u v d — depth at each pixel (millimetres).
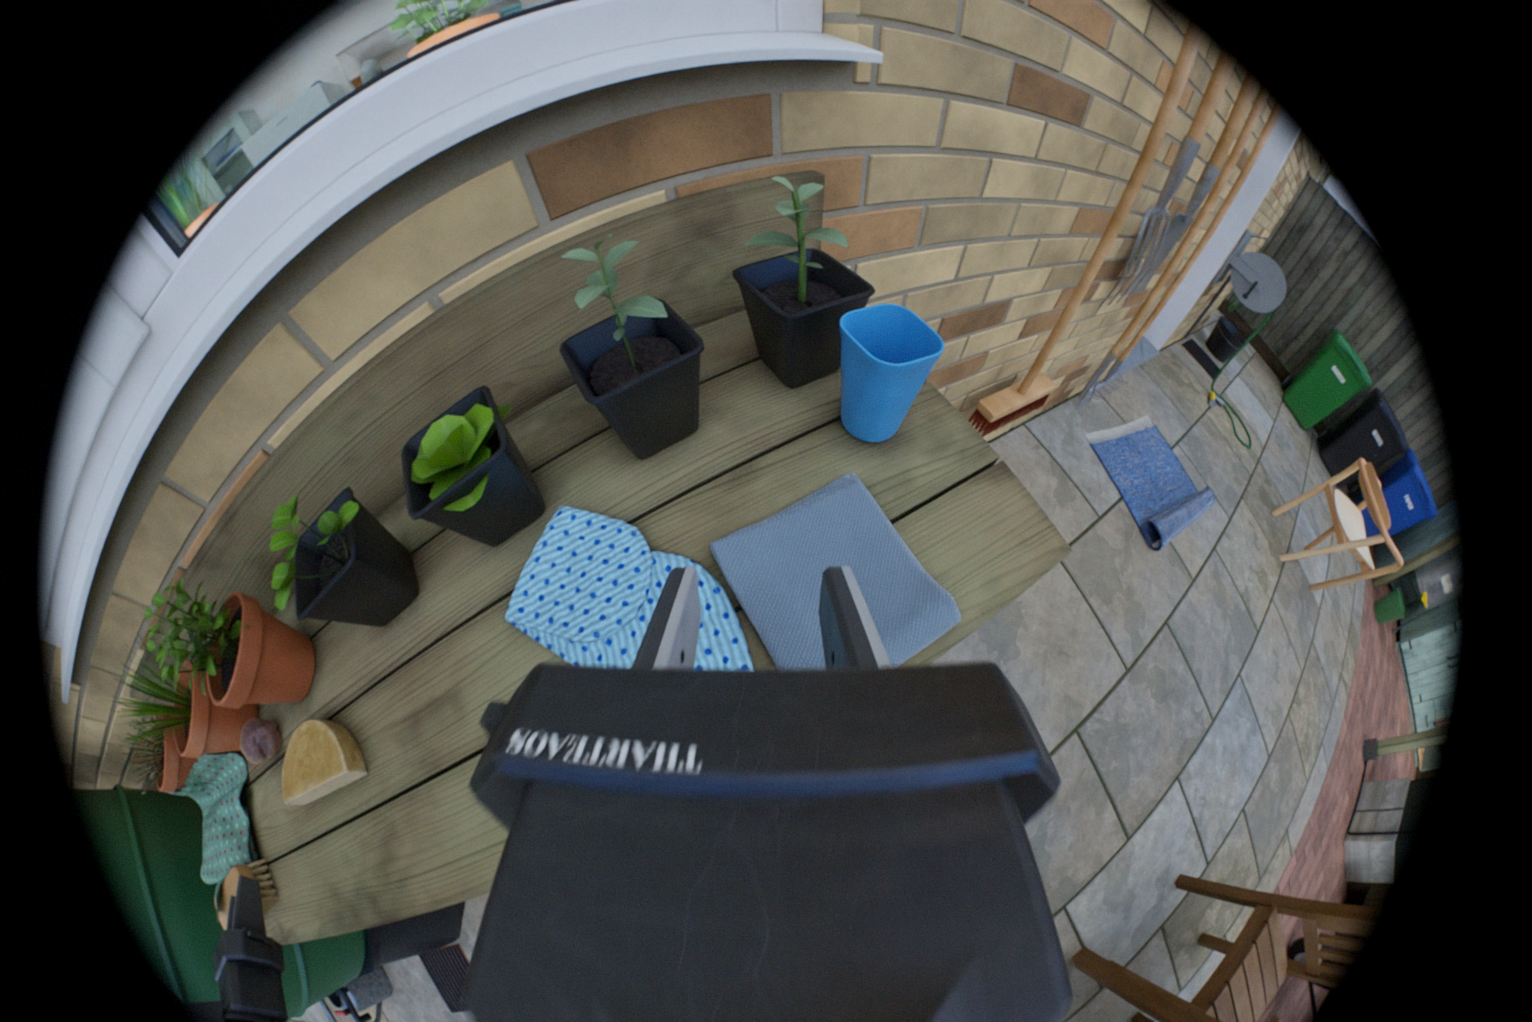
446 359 272
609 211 257
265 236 106
